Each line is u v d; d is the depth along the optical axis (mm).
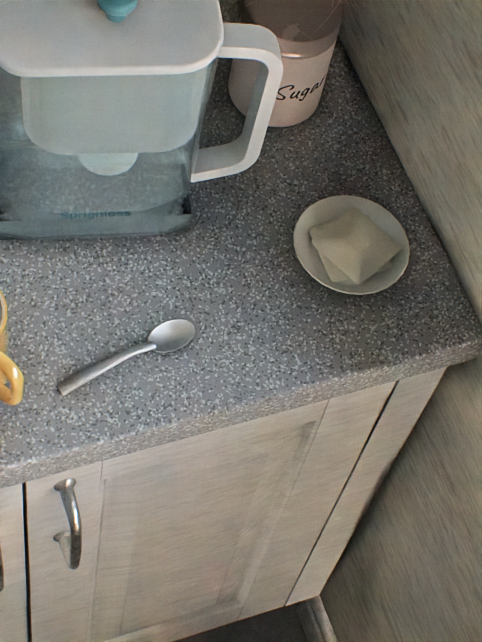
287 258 1199
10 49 966
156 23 998
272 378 1134
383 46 1254
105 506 1269
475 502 1300
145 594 1544
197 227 1203
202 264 1184
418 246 1225
